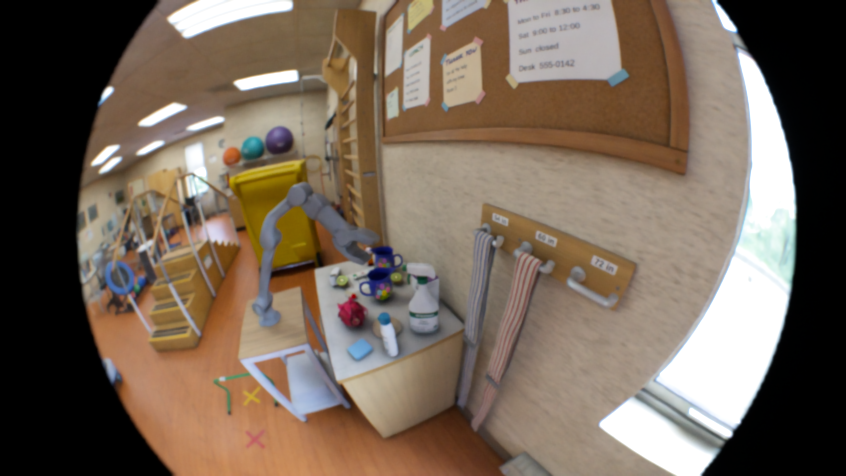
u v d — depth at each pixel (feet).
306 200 1.983
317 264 7.894
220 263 6.512
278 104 11.401
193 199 12.880
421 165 2.683
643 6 0.294
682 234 0.591
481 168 1.787
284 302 2.917
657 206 0.702
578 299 1.208
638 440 0.618
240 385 2.841
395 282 3.097
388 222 4.368
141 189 4.152
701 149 0.414
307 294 6.444
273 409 2.657
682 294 0.588
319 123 13.669
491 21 1.156
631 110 0.672
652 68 0.473
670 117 0.502
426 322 2.229
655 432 0.576
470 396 2.869
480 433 2.781
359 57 3.096
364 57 3.142
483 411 2.283
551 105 1.062
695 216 0.514
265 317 2.399
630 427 0.781
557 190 1.229
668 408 0.667
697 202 0.494
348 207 6.835
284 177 6.170
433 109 2.123
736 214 0.282
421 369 2.286
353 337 2.202
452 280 2.610
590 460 0.921
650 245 0.762
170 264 3.767
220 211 15.947
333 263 8.389
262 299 2.310
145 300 3.266
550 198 1.287
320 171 14.340
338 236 1.987
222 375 2.833
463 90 1.664
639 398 1.018
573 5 0.627
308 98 12.475
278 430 2.254
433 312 2.190
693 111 0.387
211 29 1.870
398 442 2.628
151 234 5.276
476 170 1.847
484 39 1.285
